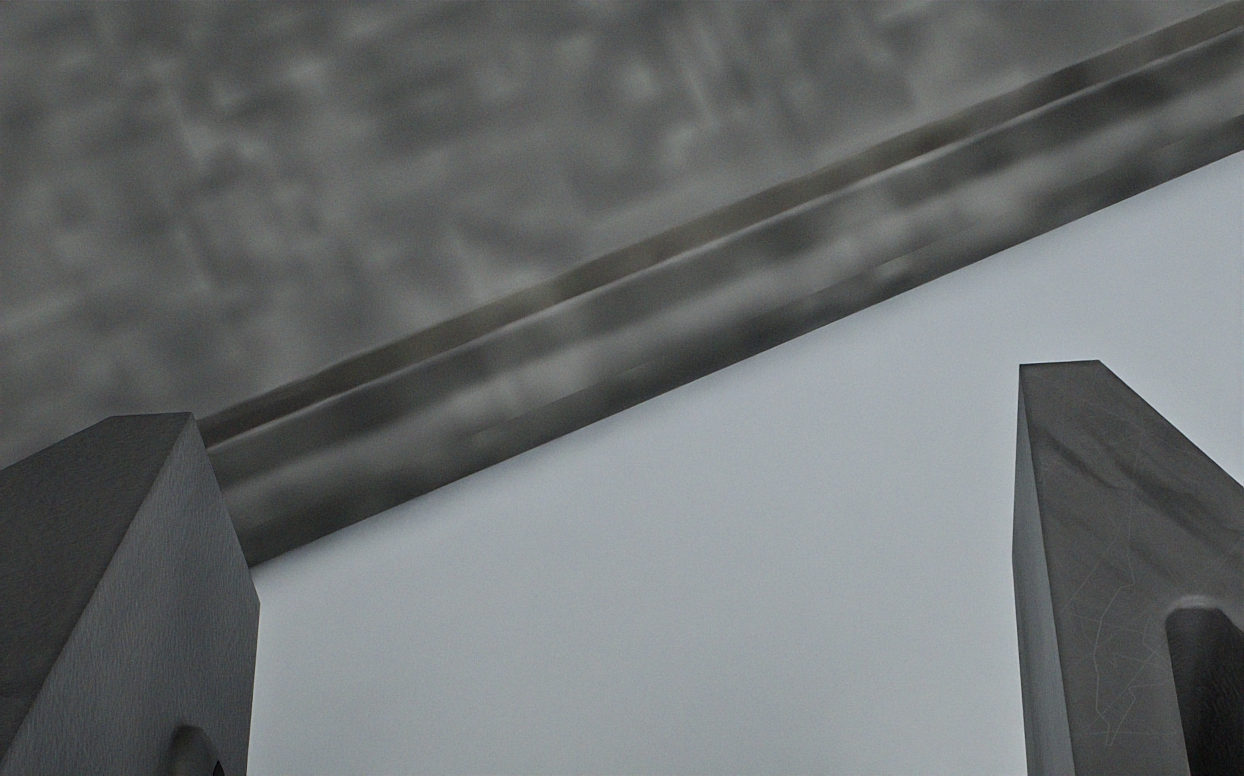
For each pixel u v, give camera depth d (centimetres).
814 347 22.6
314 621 21.6
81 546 11.2
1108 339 23.1
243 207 20.4
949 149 21.7
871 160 21.5
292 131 20.6
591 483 22.1
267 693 21.4
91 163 20.3
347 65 20.7
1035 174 21.7
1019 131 21.8
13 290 20.1
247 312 20.3
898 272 21.6
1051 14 21.8
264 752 21.4
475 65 20.9
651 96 21.1
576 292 21.0
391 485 20.6
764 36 21.3
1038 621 12.6
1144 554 12.0
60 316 20.1
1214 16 22.1
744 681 22.1
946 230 21.5
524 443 21.0
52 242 20.1
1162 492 12.3
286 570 21.6
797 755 22.1
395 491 20.7
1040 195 21.7
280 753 21.4
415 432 20.5
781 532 22.3
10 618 10.5
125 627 11.2
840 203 21.5
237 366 20.3
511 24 21.0
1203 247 23.3
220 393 20.2
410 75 20.8
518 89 20.9
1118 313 23.1
